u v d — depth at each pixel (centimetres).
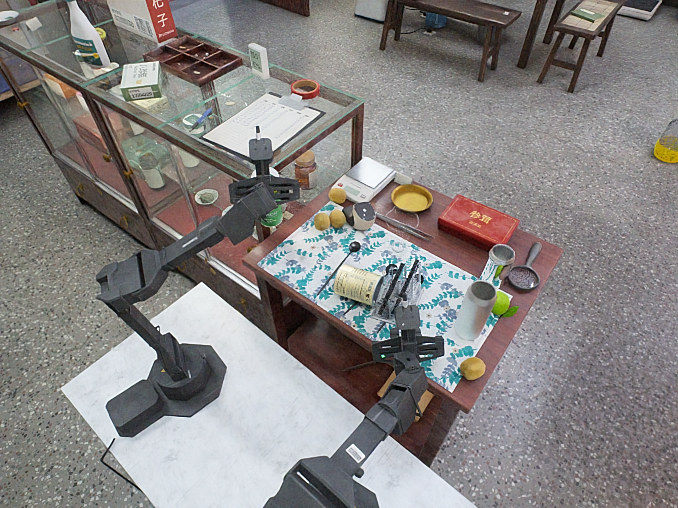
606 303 206.7
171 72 150.4
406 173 270.2
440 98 327.6
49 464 161.2
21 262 224.6
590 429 168.7
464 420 171.1
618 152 283.3
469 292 97.7
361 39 394.1
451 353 105.6
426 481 102.4
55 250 229.9
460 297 116.4
